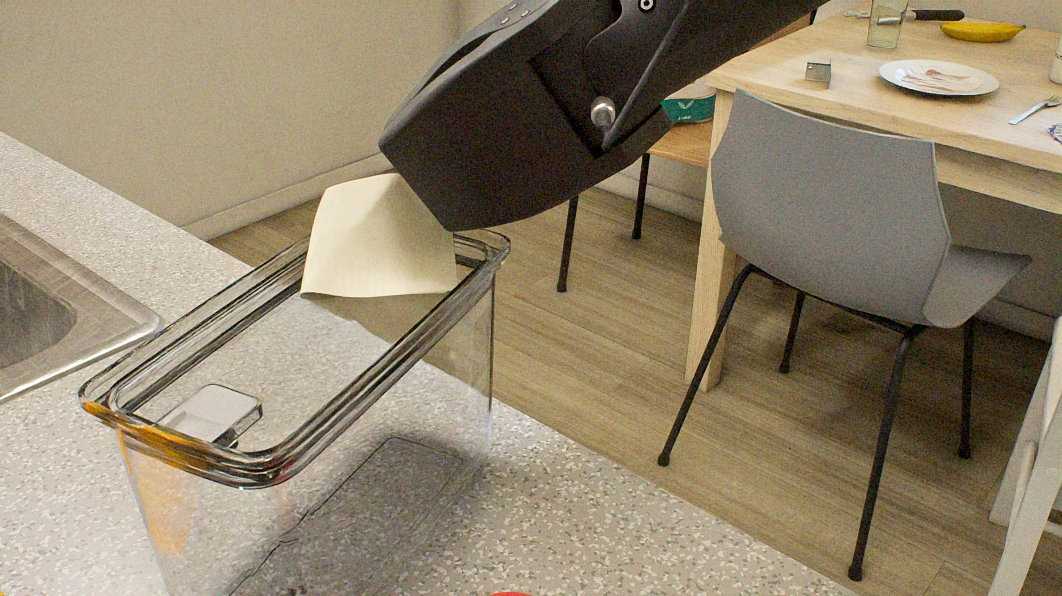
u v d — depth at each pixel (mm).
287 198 2938
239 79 2678
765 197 1554
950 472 1927
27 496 539
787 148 1470
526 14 426
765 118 1478
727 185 1618
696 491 1870
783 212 1538
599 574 494
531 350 2293
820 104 1677
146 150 2532
